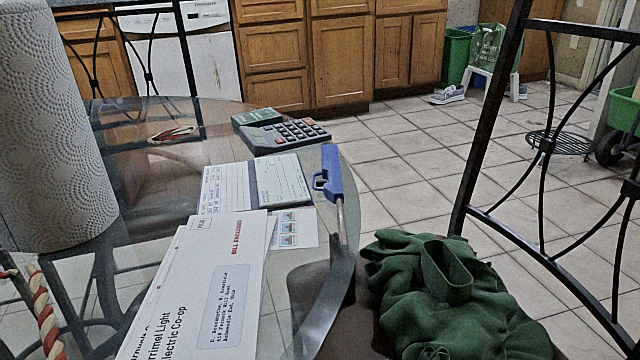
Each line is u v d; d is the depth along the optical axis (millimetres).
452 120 2780
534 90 3240
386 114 2946
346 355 663
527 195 1916
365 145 2499
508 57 765
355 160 2329
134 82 2404
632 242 1586
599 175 2041
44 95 433
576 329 1248
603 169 2091
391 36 2907
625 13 1906
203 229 518
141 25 2234
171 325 385
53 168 462
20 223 475
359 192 2019
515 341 650
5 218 474
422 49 3022
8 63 402
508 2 3128
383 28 2858
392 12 2820
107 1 2142
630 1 1874
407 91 3252
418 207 1876
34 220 475
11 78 408
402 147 2447
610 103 1933
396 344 651
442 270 733
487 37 2925
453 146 2422
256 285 425
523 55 3265
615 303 613
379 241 824
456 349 566
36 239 487
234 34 2434
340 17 2558
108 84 2347
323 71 2675
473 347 564
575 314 1300
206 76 2469
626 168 2088
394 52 2970
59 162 464
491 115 818
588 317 1285
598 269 1467
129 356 359
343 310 748
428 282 710
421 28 2943
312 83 2708
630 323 1257
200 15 2294
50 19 435
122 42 2280
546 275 1455
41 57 423
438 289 672
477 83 3343
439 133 2600
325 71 2680
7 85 408
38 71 423
